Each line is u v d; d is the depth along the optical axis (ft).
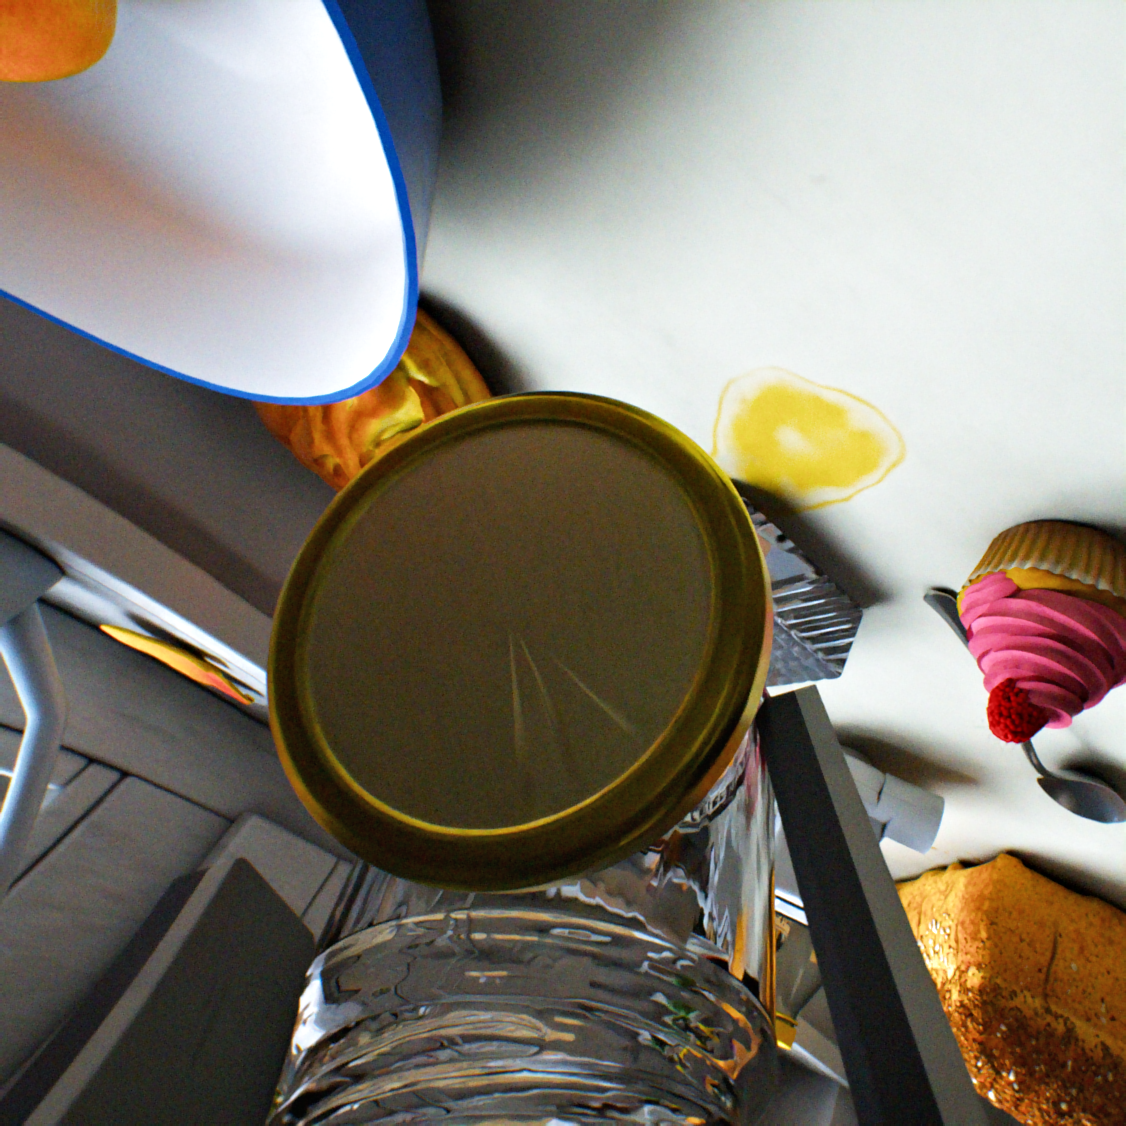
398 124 0.600
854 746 1.761
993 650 0.993
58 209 0.994
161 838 1.689
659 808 0.337
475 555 0.392
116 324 0.995
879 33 0.669
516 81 0.827
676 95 0.772
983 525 1.063
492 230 0.993
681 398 1.094
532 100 0.836
